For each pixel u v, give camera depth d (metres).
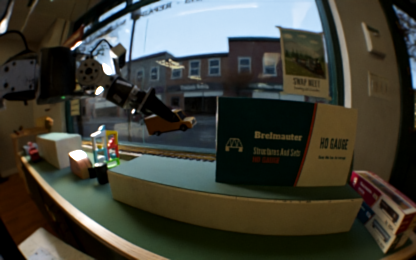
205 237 0.296
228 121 0.326
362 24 0.358
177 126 0.310
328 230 0.238
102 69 0.228
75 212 0.310
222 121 0.329
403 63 0.271
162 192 0.343
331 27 0.493
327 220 0.237
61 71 0.157
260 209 0.280
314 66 0.622
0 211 0.484
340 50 0.511
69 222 0.395
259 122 0.310
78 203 0.353
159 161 0.503
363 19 0.346
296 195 0.273
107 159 0.621
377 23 0.301
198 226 0.333
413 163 0.341
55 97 0.159
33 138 1.796
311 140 0.286
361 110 0.493
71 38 0.731
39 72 0.124
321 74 0.618
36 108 1.618
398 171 0.406
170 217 0.353
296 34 0.612
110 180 0.401
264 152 0.318
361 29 0.377
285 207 0.263
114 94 0.251
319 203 0.240
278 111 0.295
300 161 0.300
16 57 0.074
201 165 0.473
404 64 0.271
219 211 0.308
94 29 1.010
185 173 0.409
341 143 0.265
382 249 0.112
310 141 0.287
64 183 0.451
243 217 0.294
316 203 0.242
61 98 0.178
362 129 0.506
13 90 0.085
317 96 0.651
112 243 0.244
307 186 0.304
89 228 0.268
